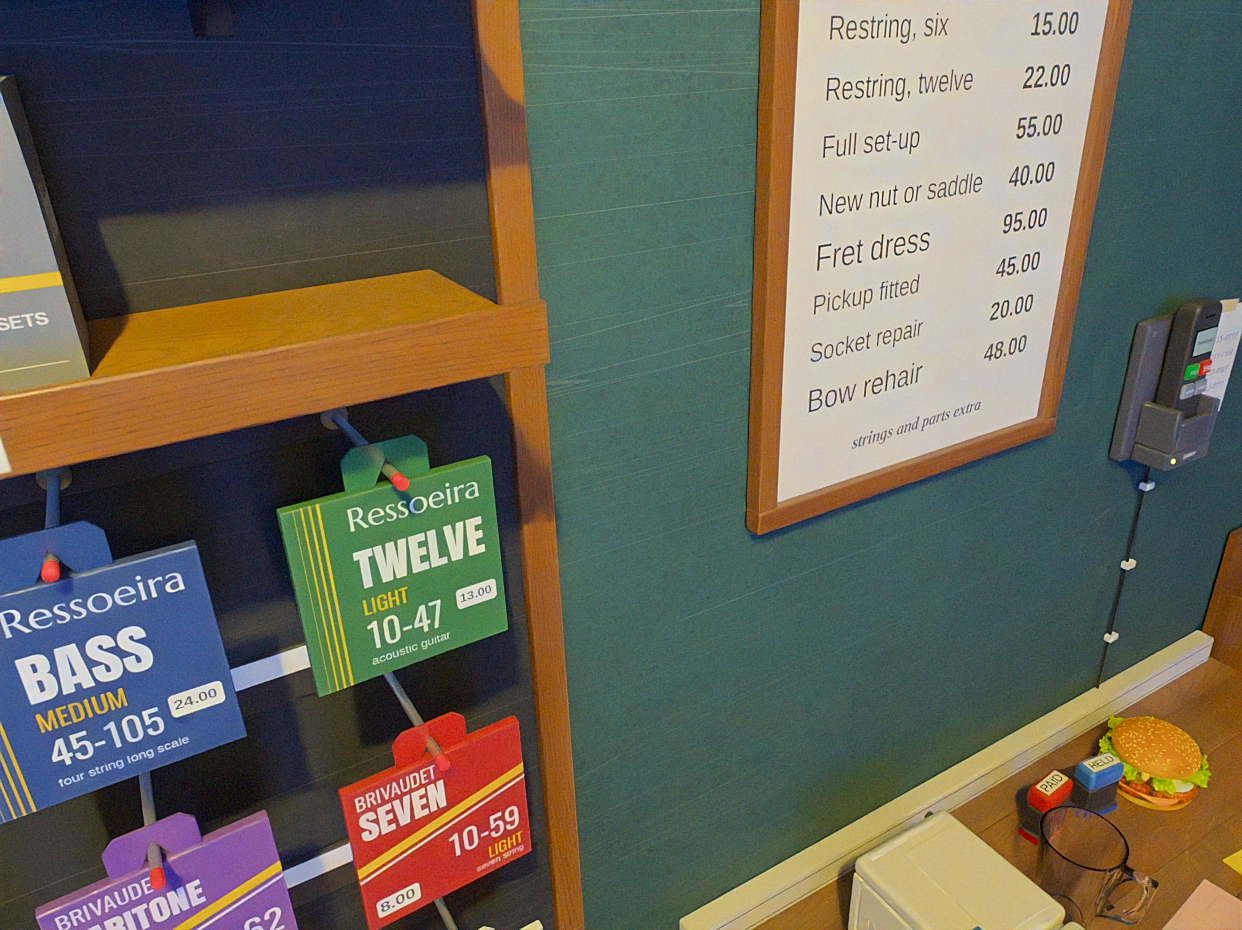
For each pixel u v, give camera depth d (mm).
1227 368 1095
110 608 379
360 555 442
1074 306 861
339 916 662
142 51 421
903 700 987
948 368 813
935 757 1065
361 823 495
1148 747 1063
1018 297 828
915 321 769
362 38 466
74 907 429
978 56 700
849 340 737
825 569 840
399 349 371
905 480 822
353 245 500
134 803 549
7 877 525
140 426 331
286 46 450
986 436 869
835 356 735
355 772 624
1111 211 871
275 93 454
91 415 322
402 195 504
